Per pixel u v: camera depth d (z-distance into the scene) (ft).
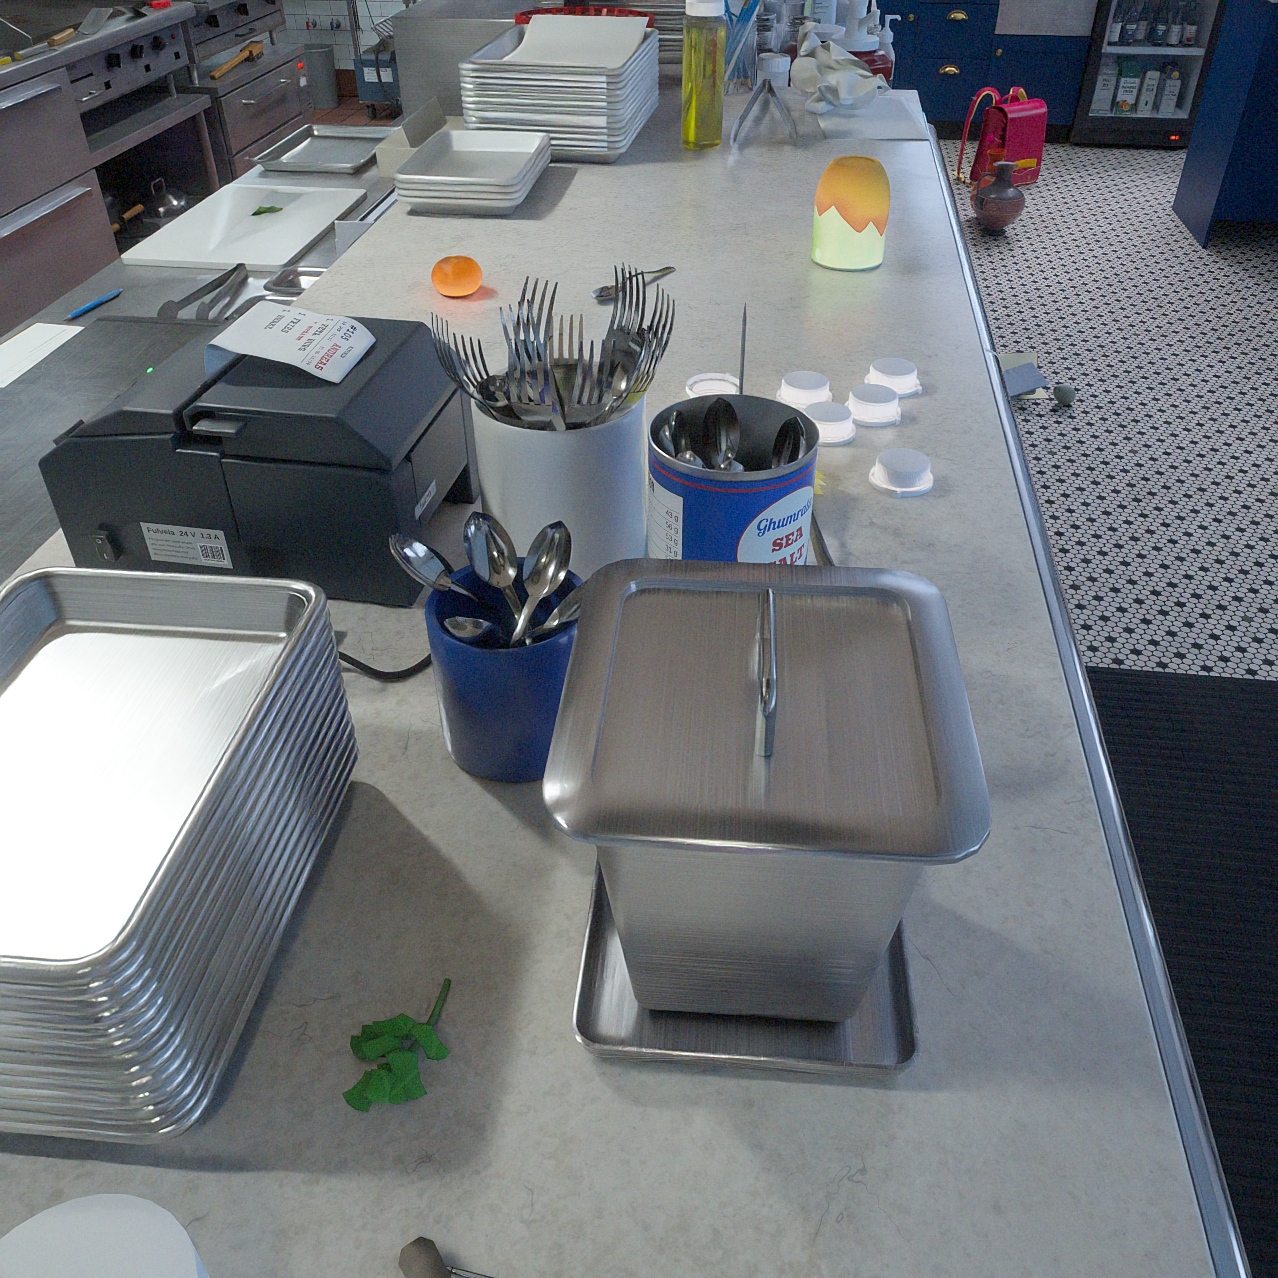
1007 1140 1.530
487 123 5.314
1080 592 9.006
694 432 2.351
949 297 4.000
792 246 4.435
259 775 1.615
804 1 10.584
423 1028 1.617
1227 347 12.857
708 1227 1.439
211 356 2.400
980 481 2.957
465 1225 1.441
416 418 2.420
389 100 20.877
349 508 2.361
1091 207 17.025
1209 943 6.277
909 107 6.283
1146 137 19.442
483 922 1.822
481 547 2.090
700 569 1.714
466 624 1.829
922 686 1.498
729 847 1.282
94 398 3.965
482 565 2.083
